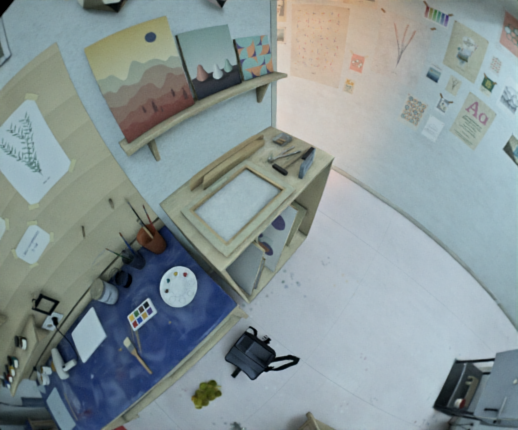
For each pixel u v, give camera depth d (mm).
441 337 1132
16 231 232
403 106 1143
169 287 700
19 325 236
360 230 1816
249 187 811
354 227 1836
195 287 703
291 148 940
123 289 686
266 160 904
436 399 770
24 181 223
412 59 787
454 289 1367
